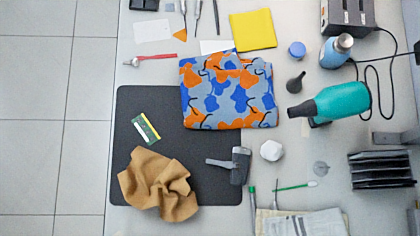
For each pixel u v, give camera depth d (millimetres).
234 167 762
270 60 849
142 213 751
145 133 787
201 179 771
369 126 818
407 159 763
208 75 809
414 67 852
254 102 803
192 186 767
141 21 860
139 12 866
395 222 768
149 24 859
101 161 1546
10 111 1584
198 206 759
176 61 838
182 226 748
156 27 858
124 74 825
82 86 1626
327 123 805
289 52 840
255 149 794
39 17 1701
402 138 803
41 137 1561
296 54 832
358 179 782
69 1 1728
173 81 826
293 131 808
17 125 1570
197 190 765
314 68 848
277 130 807
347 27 820
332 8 820
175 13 869
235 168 761
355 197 777
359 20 815
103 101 1612
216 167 779
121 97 809
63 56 1657
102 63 1657
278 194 772
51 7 1717
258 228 739
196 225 750
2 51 1652
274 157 760
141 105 806
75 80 1631
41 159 1538
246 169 766
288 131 808
